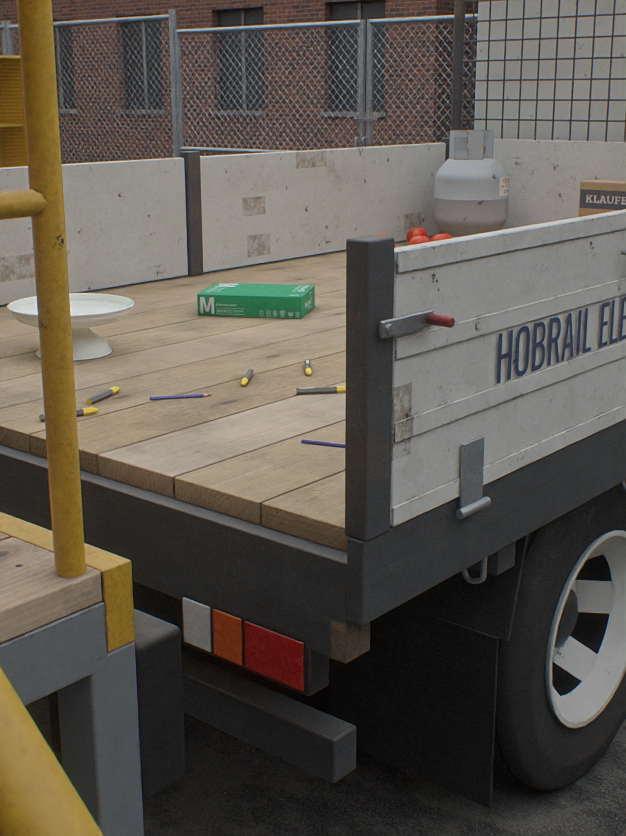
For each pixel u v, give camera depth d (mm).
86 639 1520
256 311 3248
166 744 1676
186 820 2455
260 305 3241
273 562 1745
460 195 4668
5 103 10801
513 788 2565
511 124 5029
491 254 1738
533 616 2251
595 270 2017
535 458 1958
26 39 1324
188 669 2055
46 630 1465
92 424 2202
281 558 1732
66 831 501
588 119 4638
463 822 2446
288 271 4110
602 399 2128
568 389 2016
